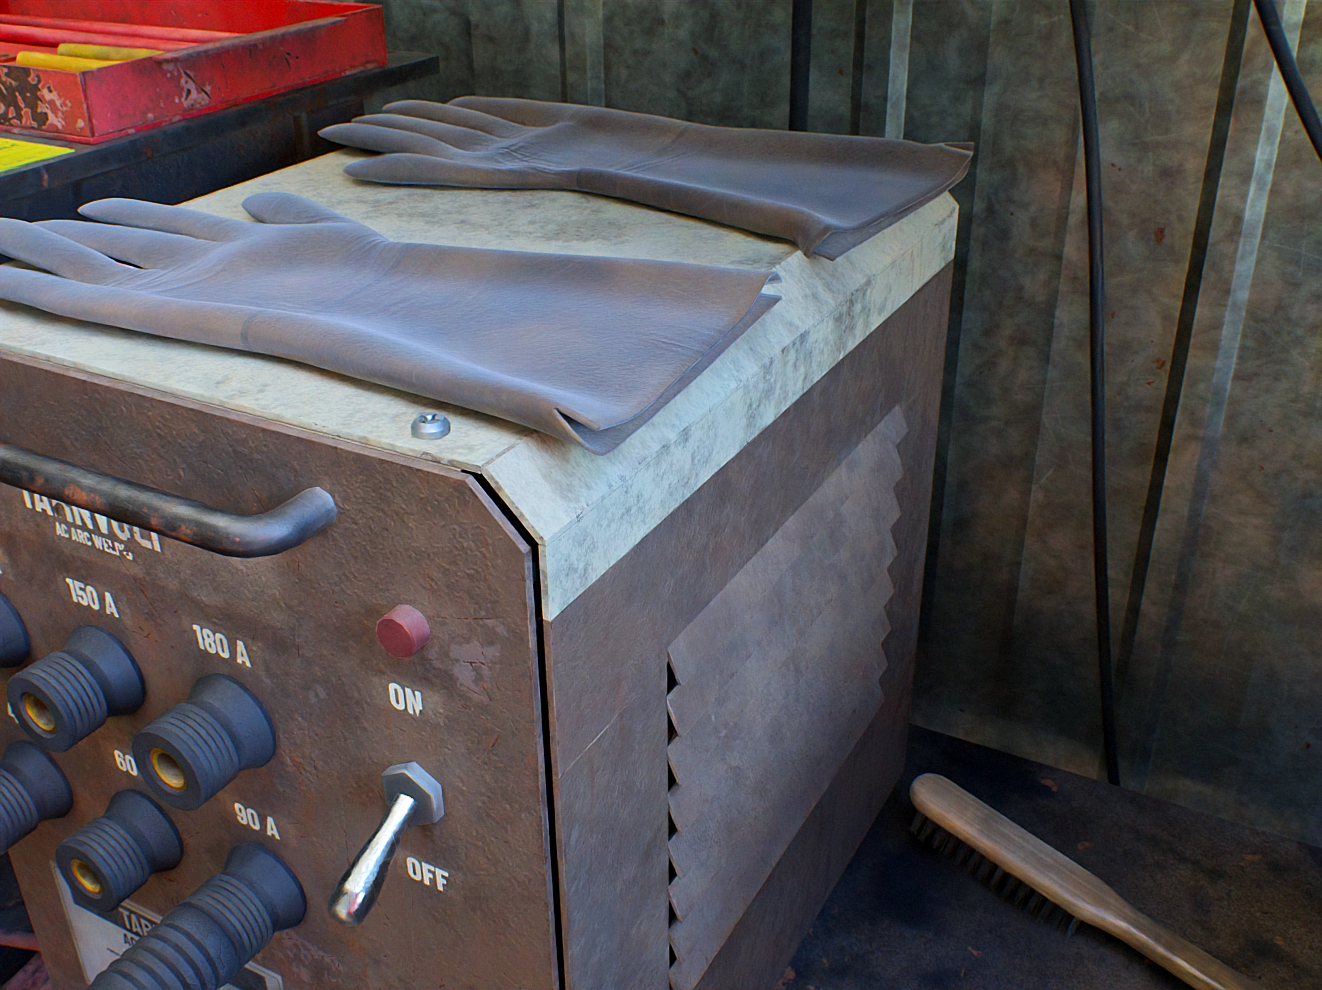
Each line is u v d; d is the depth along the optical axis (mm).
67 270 534
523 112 770
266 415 440
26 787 592
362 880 453
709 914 594
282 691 493
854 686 731
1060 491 936
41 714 525
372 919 529
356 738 483
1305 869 851
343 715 481
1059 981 775
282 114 853
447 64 1034
